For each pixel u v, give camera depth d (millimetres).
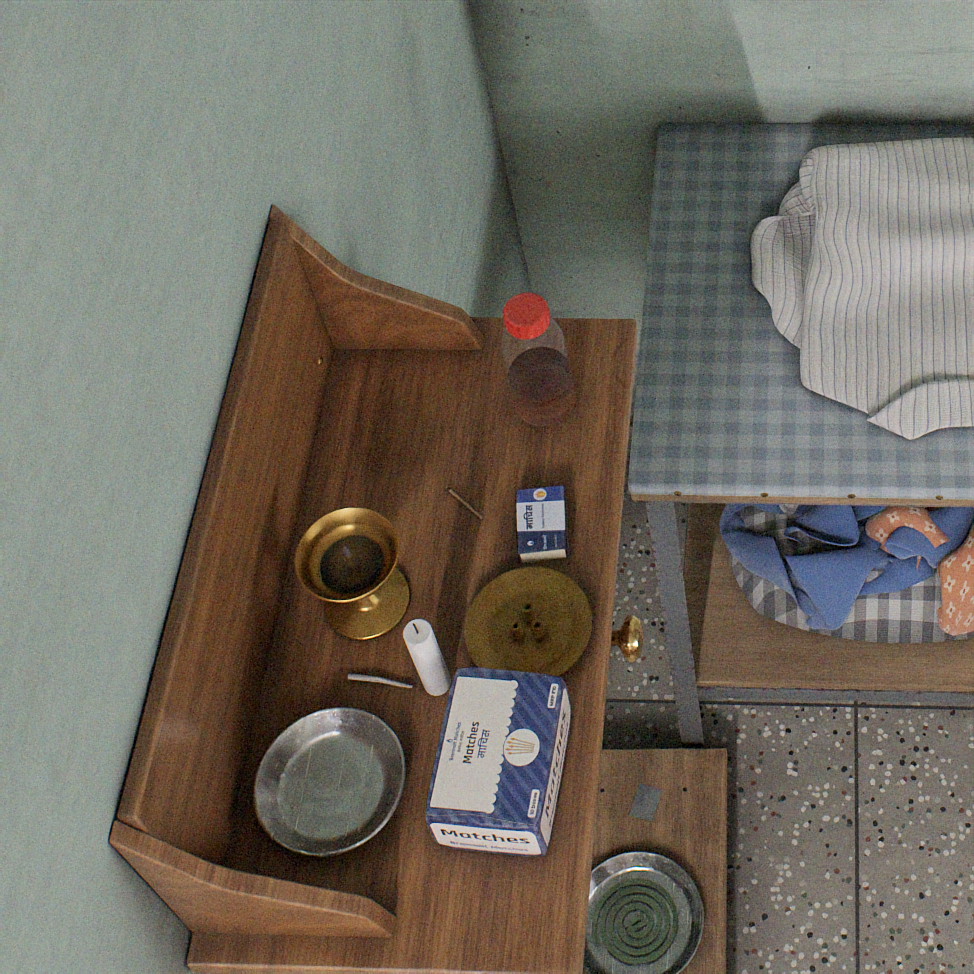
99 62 976
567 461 1336
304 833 1164
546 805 1129
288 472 1287
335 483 1331
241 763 1187
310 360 1340
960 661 2263
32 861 902
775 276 1951
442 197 1865
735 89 2097
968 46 2026
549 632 1246
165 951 1086
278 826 1160
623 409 1363
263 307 1227
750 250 1994
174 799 1064
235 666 1173
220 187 1174
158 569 1070
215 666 1134
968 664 2260
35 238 898
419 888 1141
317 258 1313
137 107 1030
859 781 2436
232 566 1166
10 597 874
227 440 1159
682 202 2065
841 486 1823
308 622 1260
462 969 1109
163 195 1072
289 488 1289
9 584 873
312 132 1387
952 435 1856
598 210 2289
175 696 1064
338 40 1460
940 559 2236
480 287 2071
